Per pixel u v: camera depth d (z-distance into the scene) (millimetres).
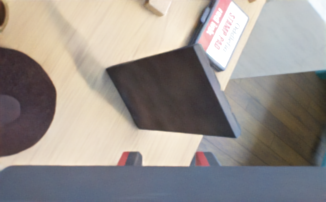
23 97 314
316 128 2051
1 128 307
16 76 314
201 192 81
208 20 485
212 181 87
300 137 1972
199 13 499
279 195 80
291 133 1932
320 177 90
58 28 393
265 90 1830
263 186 85
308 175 92
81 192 81
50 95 339
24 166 96
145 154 448
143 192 81
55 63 390
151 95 369
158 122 391
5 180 87
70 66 399
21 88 314
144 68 350
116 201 77
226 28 502
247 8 549
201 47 279
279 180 88
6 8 329
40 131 337
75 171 93
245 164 1744
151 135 453
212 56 487
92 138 411
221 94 289
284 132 1902
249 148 1760
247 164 1751
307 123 2008
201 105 309
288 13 650
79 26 405
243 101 1745
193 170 94
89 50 411
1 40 361
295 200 78
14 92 310
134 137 440
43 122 336
